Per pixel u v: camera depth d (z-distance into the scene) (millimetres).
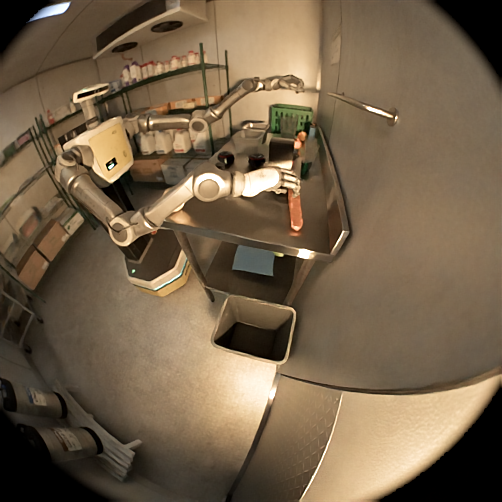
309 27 745
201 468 366
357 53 277
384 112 193
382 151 250
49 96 800
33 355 592
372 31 148
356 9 151
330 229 489
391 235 211
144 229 482
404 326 130
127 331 1031
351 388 170
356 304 276
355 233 362
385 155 239
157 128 771
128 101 1638
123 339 982
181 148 1551
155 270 1124
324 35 715
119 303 1184
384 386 110
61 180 390
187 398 747
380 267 227
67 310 1057
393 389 94
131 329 1046
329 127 785
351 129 434
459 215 79
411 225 163
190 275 1383
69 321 988
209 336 1051
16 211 870
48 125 888
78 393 564
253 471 290
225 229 529
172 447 467
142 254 1196
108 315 1099
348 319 288
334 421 180
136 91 1557
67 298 1143
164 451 430
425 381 59
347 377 199
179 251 1233
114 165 645
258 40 970
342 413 179
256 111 1541
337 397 226
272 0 593
